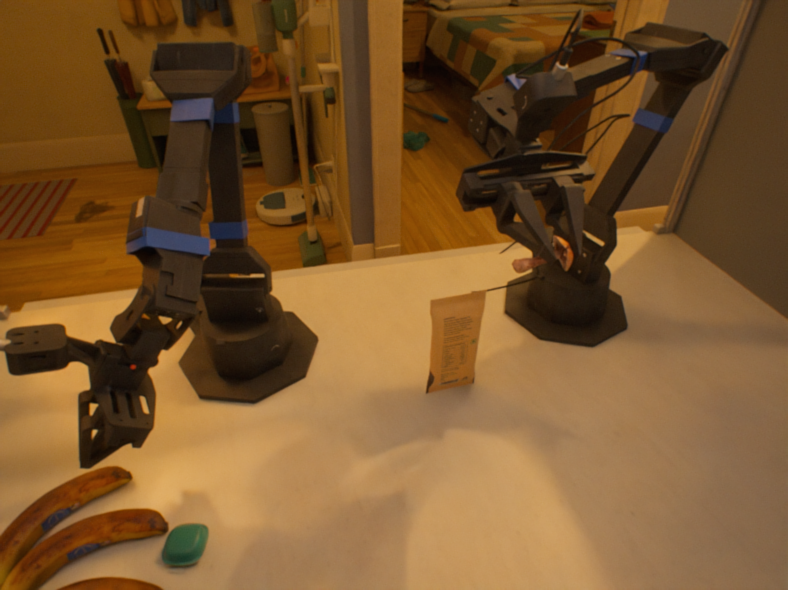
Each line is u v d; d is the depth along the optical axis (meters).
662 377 0.766
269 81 3.058
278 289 0.955
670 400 0.730
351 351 0.817
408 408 0.722
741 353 0.807
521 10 4.713
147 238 0.490
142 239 0.491
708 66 0.664
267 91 3.076
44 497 0.582
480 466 0.646
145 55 3.099
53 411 0.723
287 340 0.796
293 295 0.939
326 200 2.526
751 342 0.827
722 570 0.541
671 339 0.834
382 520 0.589
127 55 3.078
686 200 1.058
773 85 0.841
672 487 0.620
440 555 0.556
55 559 0.532
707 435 0.681
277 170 3.019
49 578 0.540
